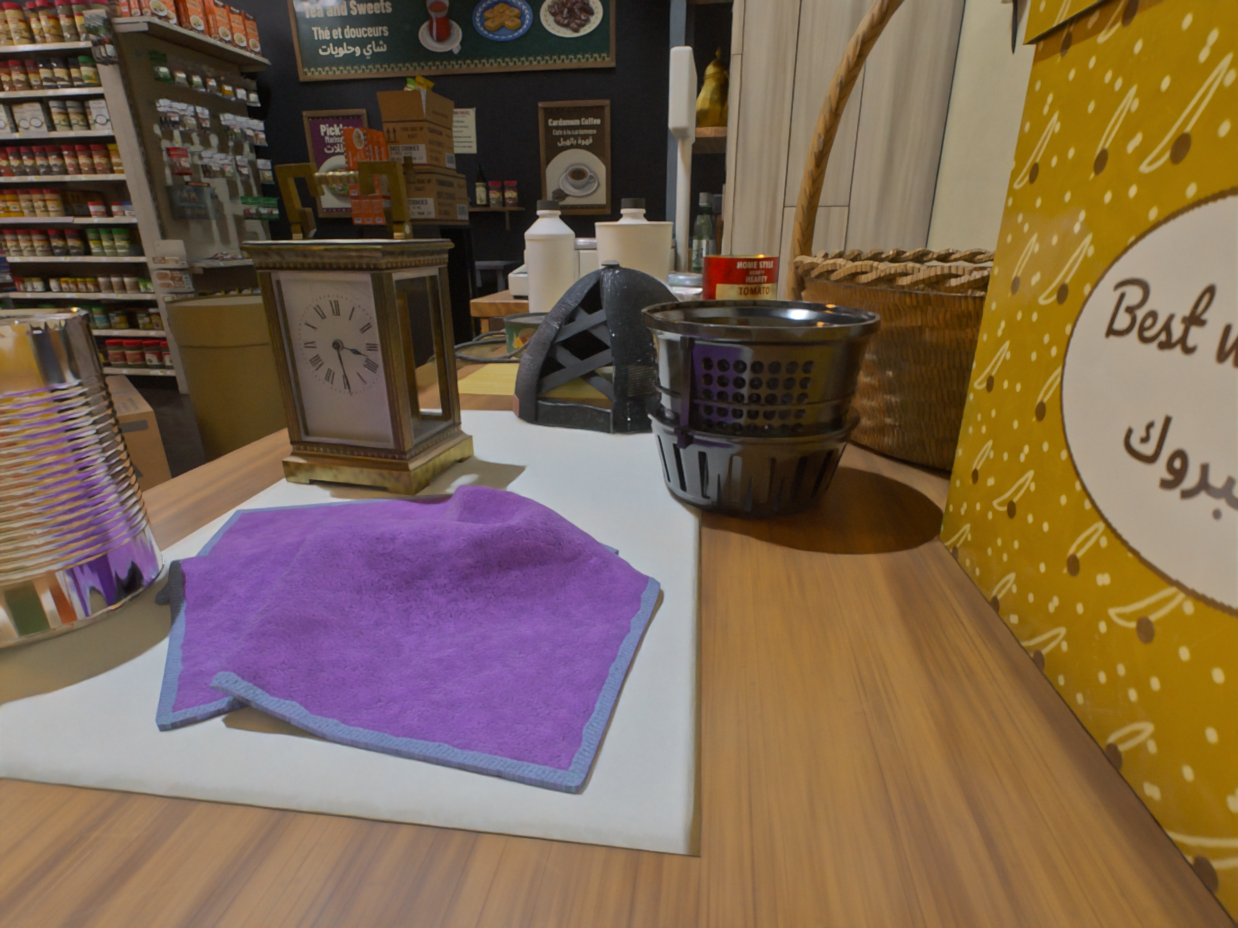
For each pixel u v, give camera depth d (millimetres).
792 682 209
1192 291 154
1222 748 140
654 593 251
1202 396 149
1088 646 188
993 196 901
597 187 4535
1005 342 246
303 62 4559
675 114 1242
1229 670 139
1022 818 161
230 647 223
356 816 162
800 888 144
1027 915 138
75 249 4340
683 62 1209
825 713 196
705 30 4105
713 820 161
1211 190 149
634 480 377
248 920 138
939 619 242
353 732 185
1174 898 141
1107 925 136
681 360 304
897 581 268
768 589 263
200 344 1960
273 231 5042
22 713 197
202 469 401
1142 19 176
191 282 4100
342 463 364
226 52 4260
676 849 153
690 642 229
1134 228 175
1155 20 170
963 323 336
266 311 346
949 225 1072
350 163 3231
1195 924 136
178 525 324
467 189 4691
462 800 166
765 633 235
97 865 150
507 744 180
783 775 174
